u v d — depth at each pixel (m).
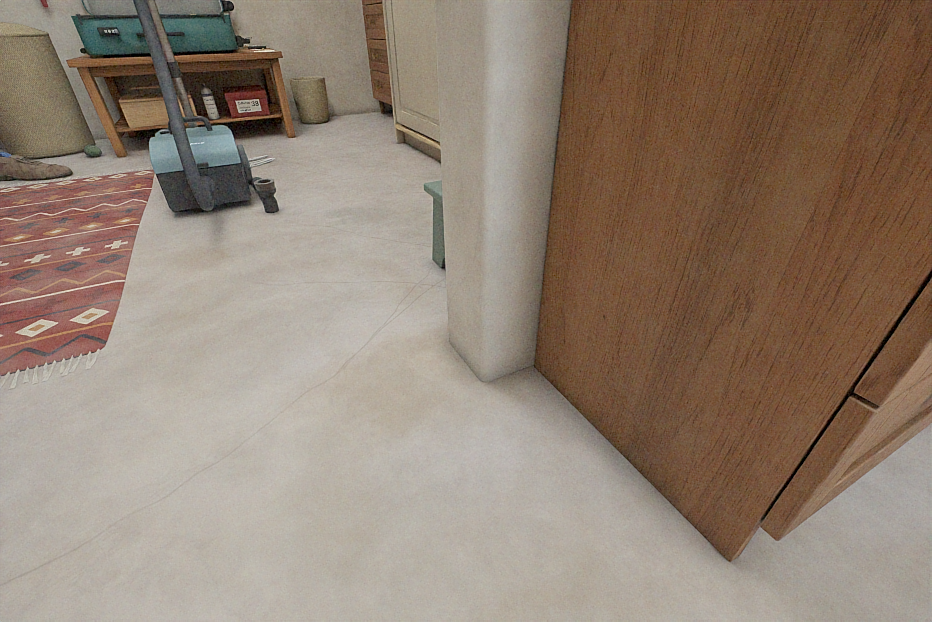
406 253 1.202
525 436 0.664
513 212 0.603
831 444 0.368
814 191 0.329
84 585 0.496
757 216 0.371
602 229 0.542
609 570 0.500
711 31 0.363
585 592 0.481
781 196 0.350
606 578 0.493
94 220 1.437
